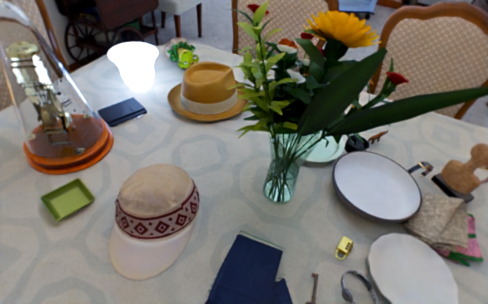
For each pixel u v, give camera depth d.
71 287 0.520
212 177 0.737
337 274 0.591
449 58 1.092
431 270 0.606
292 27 1.216
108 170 0.717
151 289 0.532
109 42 2.095
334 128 0.485
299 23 1.200
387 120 0.422
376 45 3.458
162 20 3.100
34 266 0.538
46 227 0.595
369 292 0.572
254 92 0.521
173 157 0.772
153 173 0.591
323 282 0.576
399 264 0.608
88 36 2.340
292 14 1.194
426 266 0.612
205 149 0.806
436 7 1.051
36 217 0.608
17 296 0.500
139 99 0.937
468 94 0.320
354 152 0.794
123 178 0.705
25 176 0.678
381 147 0.896
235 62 1.179
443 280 0.590
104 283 0.530
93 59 2.515
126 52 0.957
